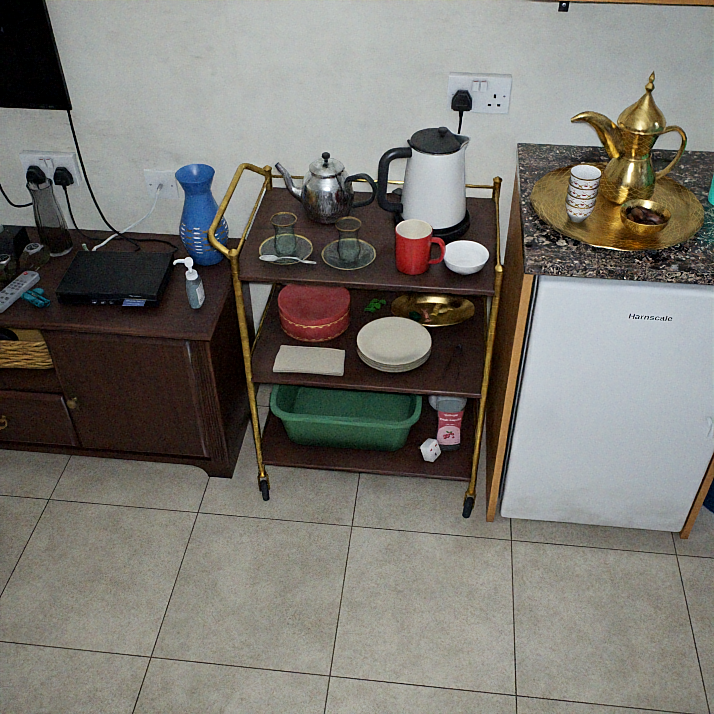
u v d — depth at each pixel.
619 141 1.723
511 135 2.034
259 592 2.076
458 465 2.206
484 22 1.862
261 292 2.451
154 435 2.266
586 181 1.651
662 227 1.664
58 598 2.068
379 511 2.266
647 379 1.817
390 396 2.402
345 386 1.999
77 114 2.131
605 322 1.727
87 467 2.394
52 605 2.053
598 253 1.655
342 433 2.198
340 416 2.342
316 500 2.296
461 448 2.252
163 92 2.063
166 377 2.110
